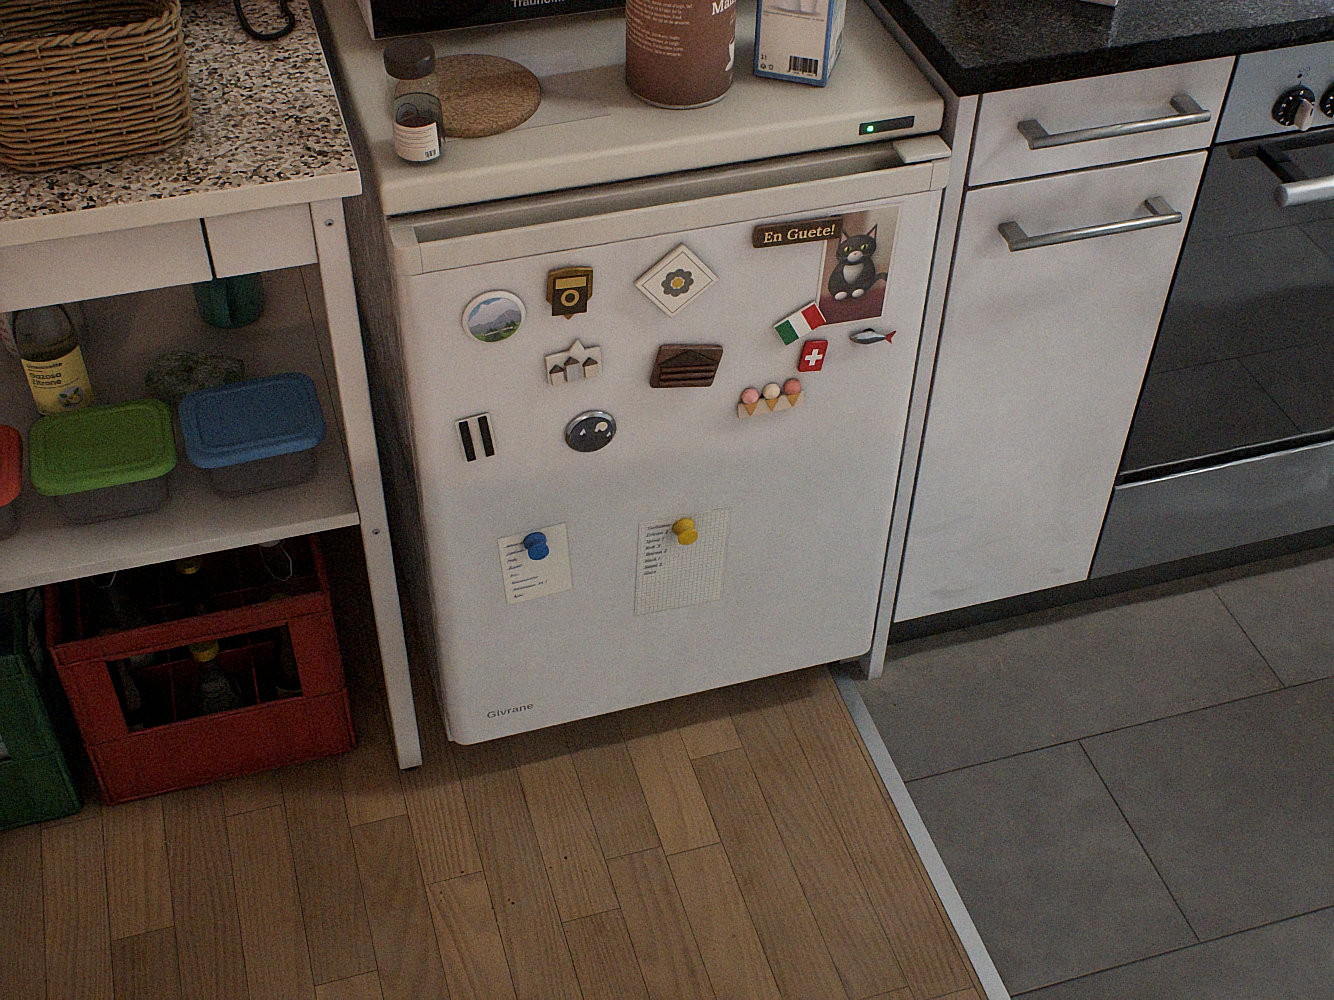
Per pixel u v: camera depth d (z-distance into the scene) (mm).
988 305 1739
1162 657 2180
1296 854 1962
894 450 1813
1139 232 1733
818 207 1549
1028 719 2101
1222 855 1959
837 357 1690
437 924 1872
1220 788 2029
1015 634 2204
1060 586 2208
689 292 1563
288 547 2186
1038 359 1819
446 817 1977
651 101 1536
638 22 1492
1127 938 1876
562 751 2051
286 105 1489
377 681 2126
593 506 1731
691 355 1611
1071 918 1893
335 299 1519
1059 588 2210
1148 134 1644
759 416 1714
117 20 1487
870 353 1700
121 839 1947
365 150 1507
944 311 1732
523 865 1931
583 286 1522
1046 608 2233
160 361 1832
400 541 2162
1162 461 2018
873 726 2086
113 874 1912
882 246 1605
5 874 1910
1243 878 1936
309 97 1500
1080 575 2118
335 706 1979
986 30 1551
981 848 1959
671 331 1600
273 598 1913
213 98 1495
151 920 1870
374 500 1702
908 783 2025
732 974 1834
